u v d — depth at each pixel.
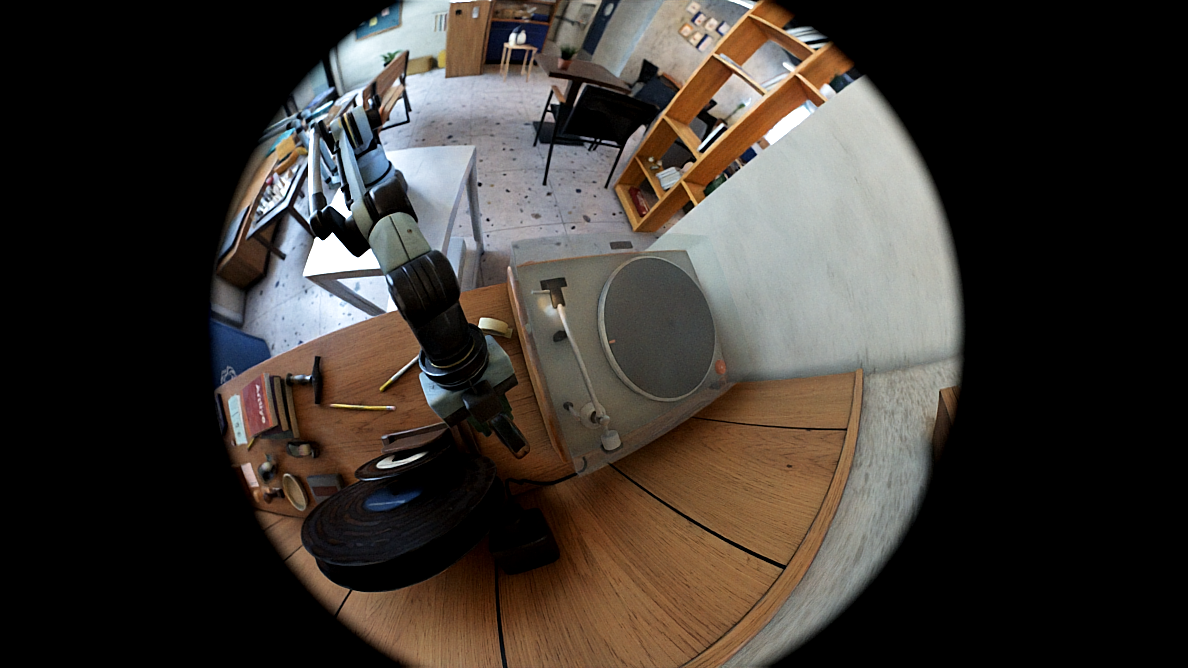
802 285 0.379
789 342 0.443
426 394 0.171
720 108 2.580
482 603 0.104
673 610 0.080
